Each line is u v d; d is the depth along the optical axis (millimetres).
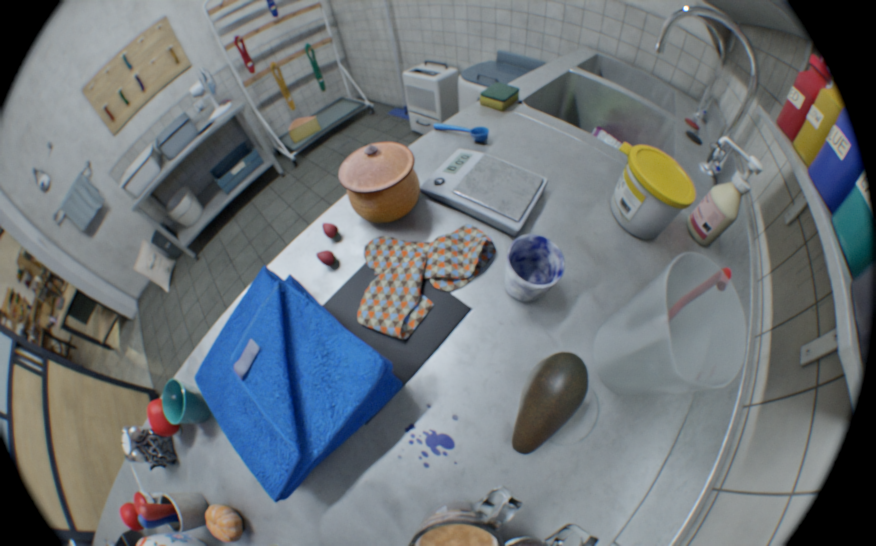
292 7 1313
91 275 1037
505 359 282
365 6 1390
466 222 377
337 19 1646
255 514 205
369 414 246
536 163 424
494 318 307
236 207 1871
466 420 256
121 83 661
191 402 242
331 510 214
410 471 235
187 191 1516
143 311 1511
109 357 1321
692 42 416
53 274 735
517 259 323
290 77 1796
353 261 368
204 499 205
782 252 126
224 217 1841
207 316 1399
